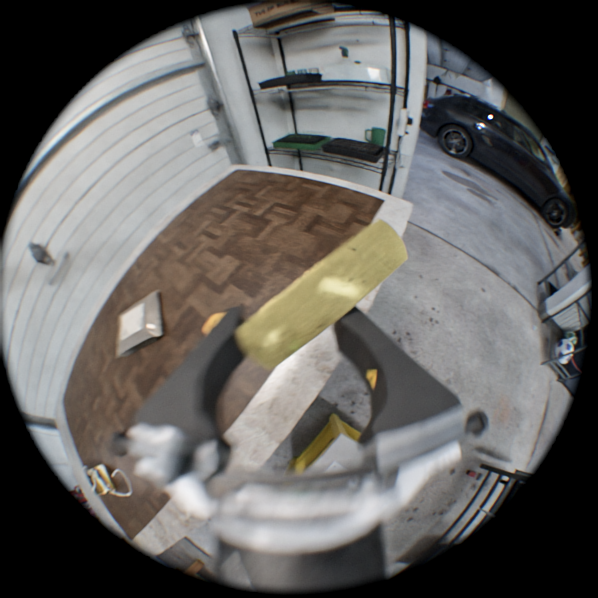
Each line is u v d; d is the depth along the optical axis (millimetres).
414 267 1180
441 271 1130
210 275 418
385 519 461
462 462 518
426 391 57
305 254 403
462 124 1422
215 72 434
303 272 382
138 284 460
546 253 936
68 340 507
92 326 426
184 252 478
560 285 695
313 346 314
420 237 1297
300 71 622
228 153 916
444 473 525
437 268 1147
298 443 805
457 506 335
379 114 740
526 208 1366
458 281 1069
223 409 278
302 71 618
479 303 959
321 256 395
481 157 1663
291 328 96
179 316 379
